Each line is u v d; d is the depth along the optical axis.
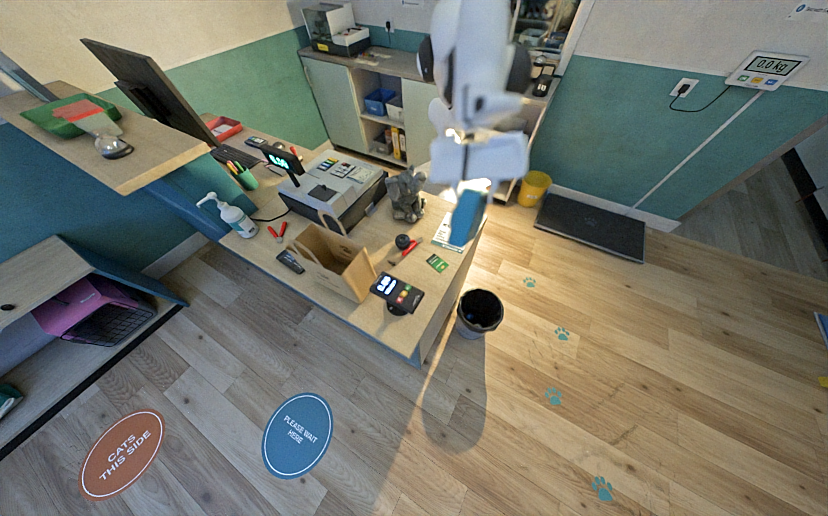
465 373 1.352
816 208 1.988
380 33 1.860
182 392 1.315
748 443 1.160
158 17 1.250
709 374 1.334
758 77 1.135
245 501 1.067
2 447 1.142
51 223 1.227
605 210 1.996
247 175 1.059
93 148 0.749
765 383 1.305
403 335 0.723
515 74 0.410
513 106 0.333
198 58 1.441
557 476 1.101
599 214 1.971
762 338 1.441
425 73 0.692
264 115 1.898
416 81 1.606
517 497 1.063
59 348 1.361
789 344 1.420
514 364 1.376
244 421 1.236
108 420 1.246
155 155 0.723
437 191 1.233
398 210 0.941
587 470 1.112
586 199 2.048
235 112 1.720
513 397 1.282
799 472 1.099
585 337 1.458
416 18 1.668
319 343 1.457
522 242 1.882
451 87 0.412
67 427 1.231
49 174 1.162
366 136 2.298
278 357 1.413
